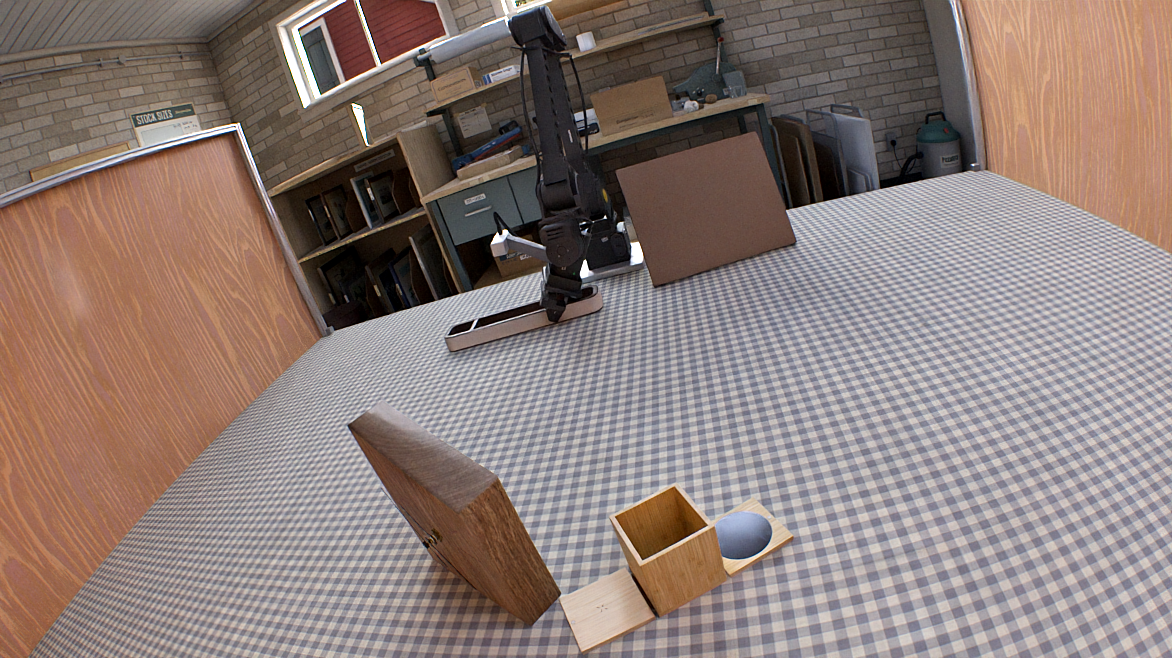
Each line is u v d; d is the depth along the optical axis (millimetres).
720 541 420
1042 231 680
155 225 951
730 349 708
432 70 3097
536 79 947
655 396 666
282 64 3134
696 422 591
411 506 437
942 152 2681
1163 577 191
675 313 866
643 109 2466
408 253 3476
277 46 3074
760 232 969
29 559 512
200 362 1030
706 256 976
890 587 321
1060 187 746
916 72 2755
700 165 980
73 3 1525
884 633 291
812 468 463
